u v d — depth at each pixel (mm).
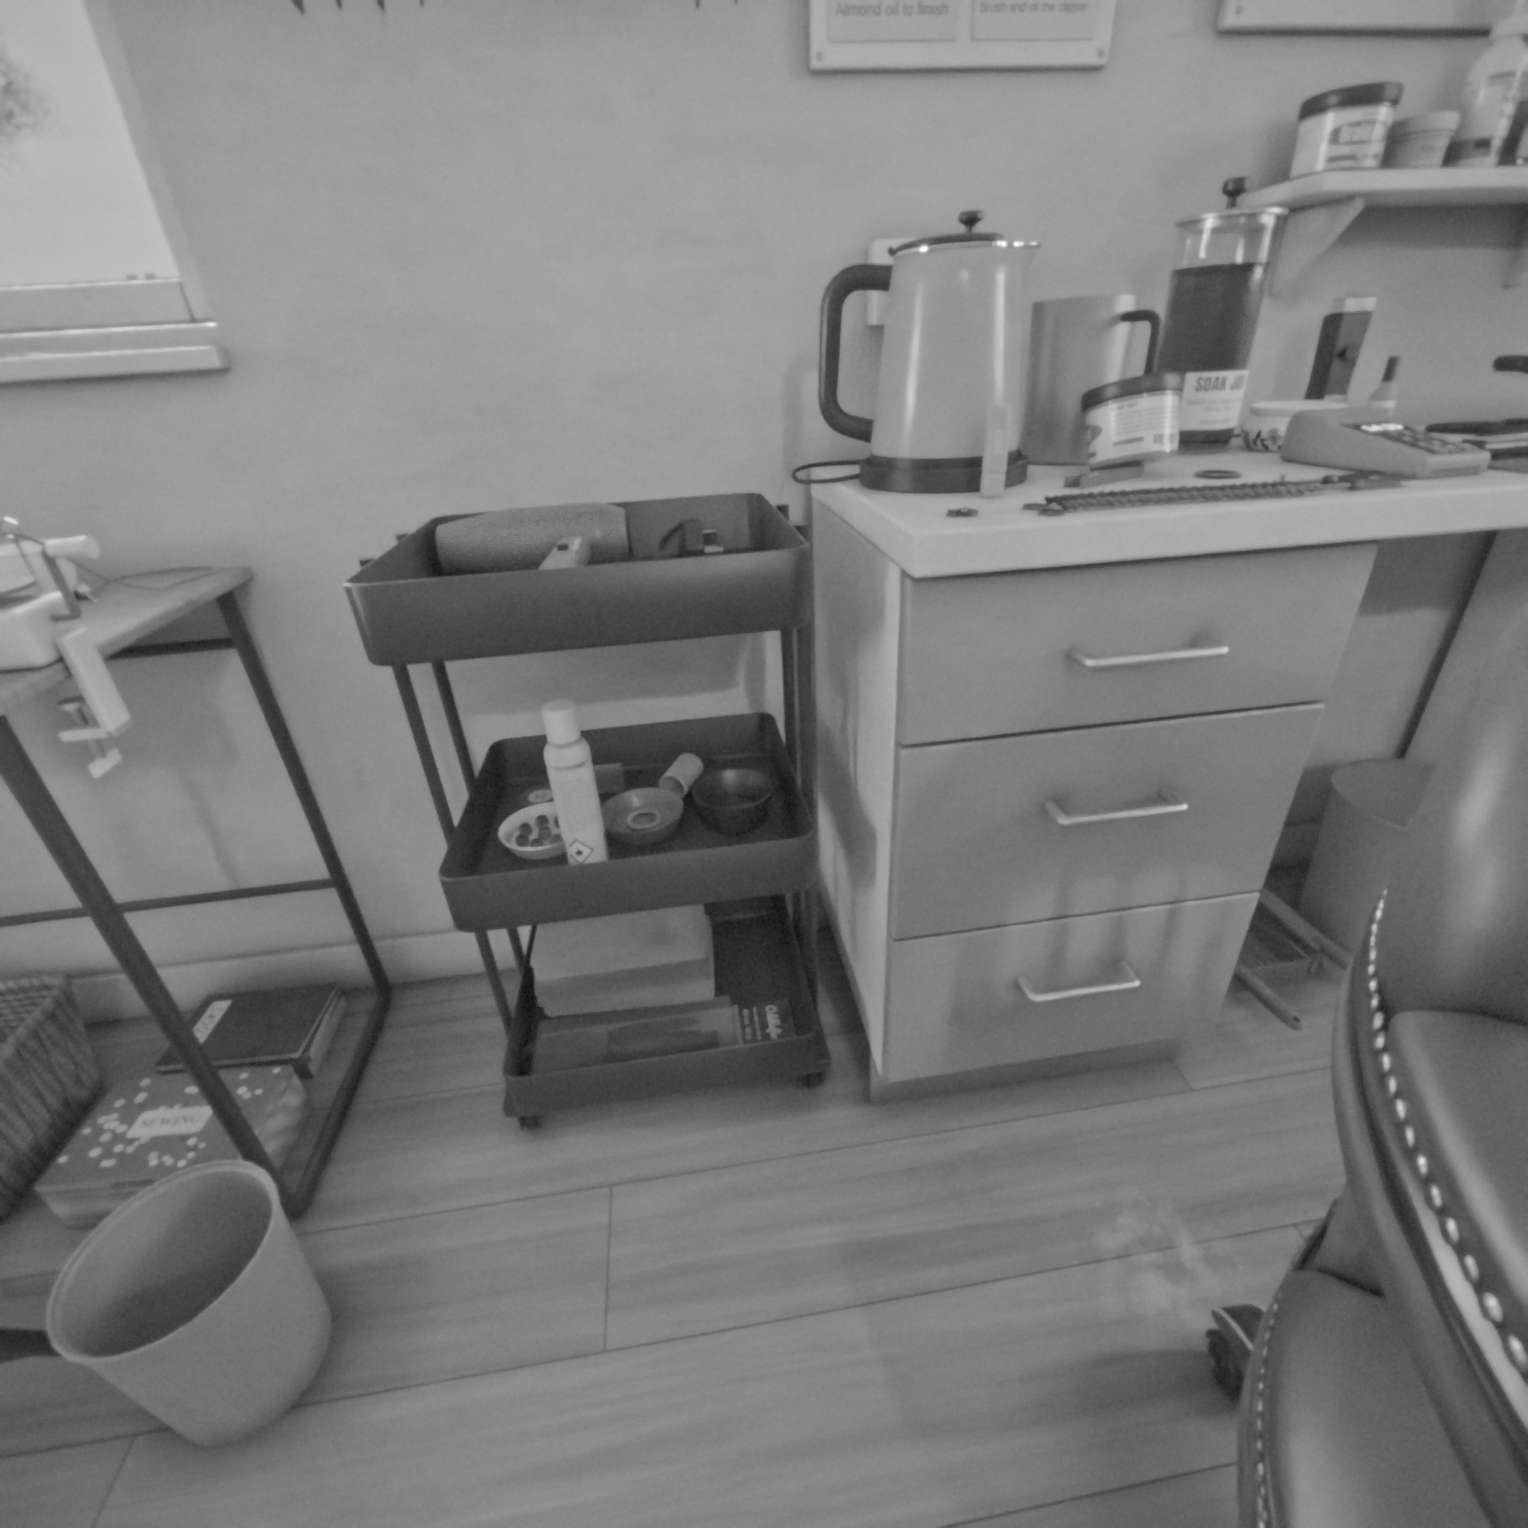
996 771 751
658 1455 726
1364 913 1191
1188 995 960
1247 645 721
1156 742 762
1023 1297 832
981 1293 838
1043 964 894
